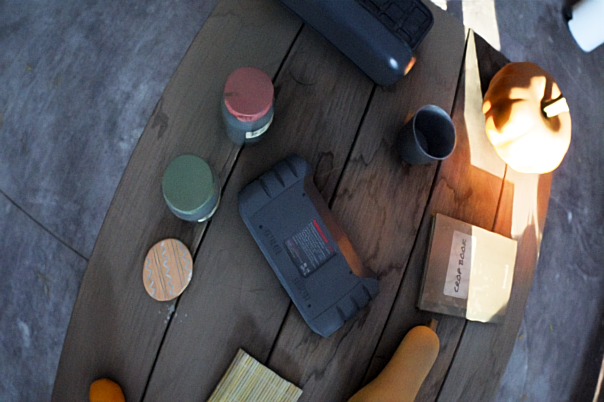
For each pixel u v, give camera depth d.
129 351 0.461
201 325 0.489
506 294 0.572
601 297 1.626
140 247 0.487
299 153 0.550
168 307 0.483
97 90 1.246
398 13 0.538
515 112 0.512
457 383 0.548
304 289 0.487
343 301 0.493
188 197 0.403
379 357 0.530
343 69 0.584
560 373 1.486
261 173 0.535
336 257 0.500
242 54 0.555
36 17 1.219
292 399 0.486
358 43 0.378
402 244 0.561
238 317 0.501
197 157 0.411
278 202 0.495
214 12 0.557
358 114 0.577
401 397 0.446
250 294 0.509
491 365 0.566
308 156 0.552
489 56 0.660
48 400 1.027
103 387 0.408
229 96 0.427
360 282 0.501
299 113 0.559
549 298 1.518
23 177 1.136
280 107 0.555
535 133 0.501
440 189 0.588
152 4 1.336
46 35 1.222
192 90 0.533
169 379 0.467
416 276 0.559
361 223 0.553
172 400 0.463
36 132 1.170
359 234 0.550
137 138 1.256
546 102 0.508
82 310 0.455
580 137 1.736
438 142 0.560
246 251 0.516
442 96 0.616
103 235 0.478
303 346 0.512
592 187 1.707
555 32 1.842
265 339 0.503
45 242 1.128
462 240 0.566
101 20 1.283
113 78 1.265
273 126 0.548
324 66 0.579
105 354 0.452
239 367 0.479
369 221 0.556
